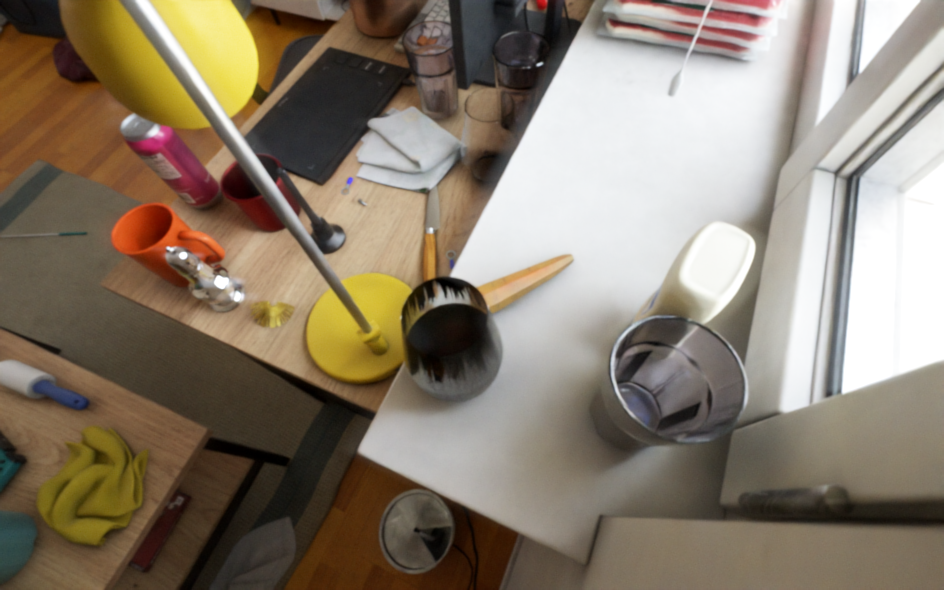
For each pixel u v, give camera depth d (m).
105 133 1.856
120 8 0.249
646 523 0.243
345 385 0.537
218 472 1.058
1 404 0.880
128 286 0.620
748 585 0.134
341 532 1.124
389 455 0.379
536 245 0.467
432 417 0.392
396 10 0.802
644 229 0.468
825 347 0.299
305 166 0.691
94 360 1.378
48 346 1.360
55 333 1.430
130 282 0.623
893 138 0.320
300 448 1.220
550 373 0.404
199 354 1.366
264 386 1.307
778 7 0.514
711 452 0.366
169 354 1.372
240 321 0.585
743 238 0.288
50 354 0.924
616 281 0.442
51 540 0.761
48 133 1.877
